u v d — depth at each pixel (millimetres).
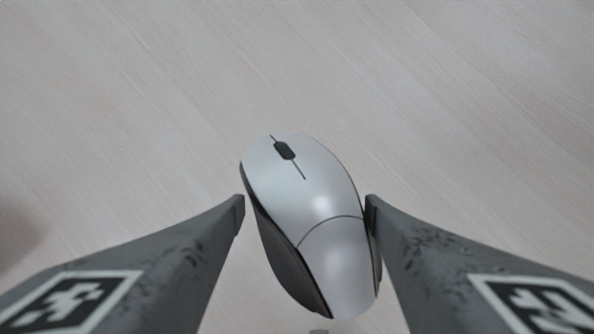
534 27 322
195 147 362
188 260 80
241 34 361
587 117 312
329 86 345
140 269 71
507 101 320
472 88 325
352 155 338
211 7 368
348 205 120
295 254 119
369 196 137
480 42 327
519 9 324
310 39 351
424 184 326
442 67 330
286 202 119
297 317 336
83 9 388
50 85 389
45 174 384
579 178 309
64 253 376
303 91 349
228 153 356
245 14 362
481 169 320
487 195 318
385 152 333
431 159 327
